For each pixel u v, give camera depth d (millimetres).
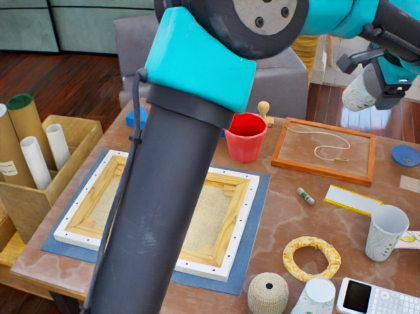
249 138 1044
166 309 841
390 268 893
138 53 1938
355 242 943
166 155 357
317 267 901
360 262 907
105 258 389
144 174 364
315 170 1076
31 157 1109
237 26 323
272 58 1633
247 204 993
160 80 339
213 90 335
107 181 1060
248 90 355
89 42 3032
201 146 363
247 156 1099
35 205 1206
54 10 2892
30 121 1177
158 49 348
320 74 2735
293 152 1128
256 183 1038
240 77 344
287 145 1147
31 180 1236
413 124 2495
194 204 387
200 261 889
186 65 332
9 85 2900
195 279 883
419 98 2693
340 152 1127
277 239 954
